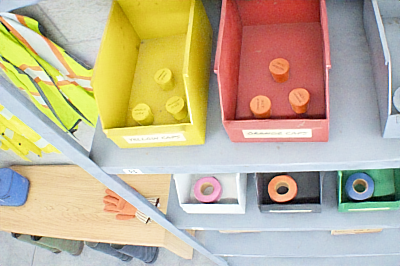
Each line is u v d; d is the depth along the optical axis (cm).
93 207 165.8
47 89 107.4
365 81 59.8
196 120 59.6
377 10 50.4
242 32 70.9
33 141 137.1
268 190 94.6
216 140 63.1
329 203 91.9
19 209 177.3
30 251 217.3
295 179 96.8
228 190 100.9
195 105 59.6
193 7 60.7
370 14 56.3
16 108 49.7
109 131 61.6
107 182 73.2
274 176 98.8
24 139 145.9
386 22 62.9
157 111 68.6
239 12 68.4
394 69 58.6
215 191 98.7
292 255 126.6
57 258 210.1
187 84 56.3
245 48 69.2
